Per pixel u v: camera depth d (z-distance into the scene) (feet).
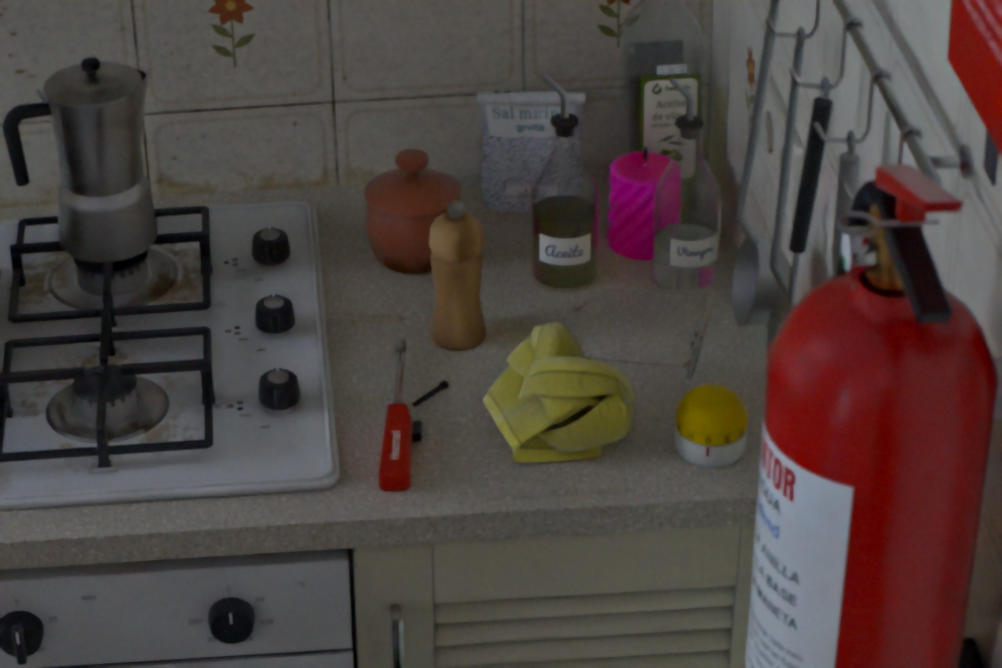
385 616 7.466
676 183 8.094
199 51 8.401
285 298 7.922
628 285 8.113
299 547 7.275
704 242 7.914
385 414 7.621
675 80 7.646
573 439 7.267
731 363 7.726
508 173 8.435
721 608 7.508
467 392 7.685
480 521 7.226
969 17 4.708
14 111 7.772
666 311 7.978
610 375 7.231
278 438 7.501
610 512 7.211
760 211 7.802
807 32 6.846
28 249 8.194
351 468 7.415
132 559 7.292
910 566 5.012
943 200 4.401
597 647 7.577
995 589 5.377
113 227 7.991
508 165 8.416
